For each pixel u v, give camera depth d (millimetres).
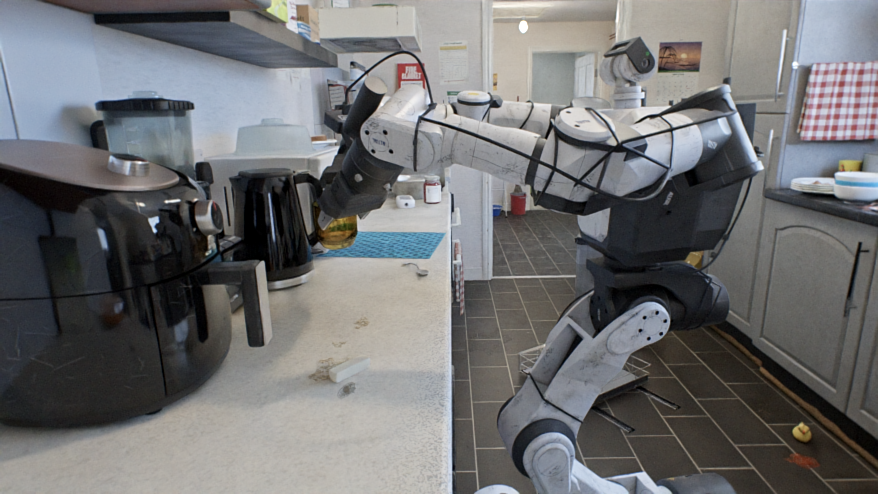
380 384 698
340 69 2935
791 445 2001
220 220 690
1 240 537
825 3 2170
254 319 704
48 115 789
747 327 2607
